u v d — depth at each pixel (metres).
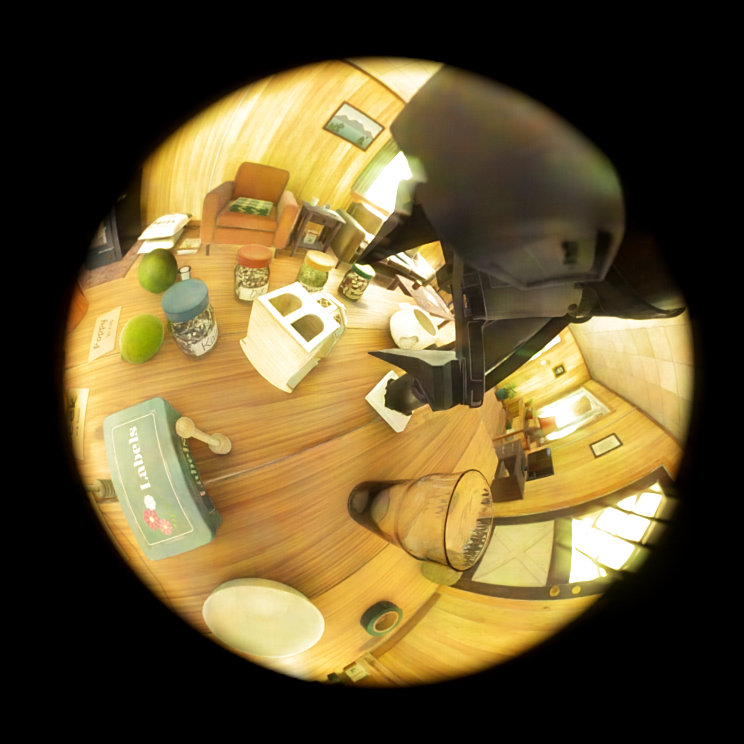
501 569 0.511
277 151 0.552
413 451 0.277
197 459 0.096
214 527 0.058
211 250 0.827
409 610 0.094
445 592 0.528
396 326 0.363
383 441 0.252
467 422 0.442
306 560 0.104
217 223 0.600
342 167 1.038
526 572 0.346
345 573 0.113
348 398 0.253
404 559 0.157
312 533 0.129
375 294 0.465
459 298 0.068
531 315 0.066
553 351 2.442
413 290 1.702
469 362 0.098
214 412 0.130
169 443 0.061
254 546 0.085
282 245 1.149
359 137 0.686
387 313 0.449
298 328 0.186
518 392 3.166
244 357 0.180
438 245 2.936
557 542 0.383
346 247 1.531
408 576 0.140
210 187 0.484
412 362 0.114
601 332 0.983
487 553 0.753
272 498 0.128
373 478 0.211
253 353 0.161
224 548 0.064
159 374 0.092
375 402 0.261
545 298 0.051
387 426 0.271
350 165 1.039
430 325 0.423
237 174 0.495
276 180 0.767
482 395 0.096
